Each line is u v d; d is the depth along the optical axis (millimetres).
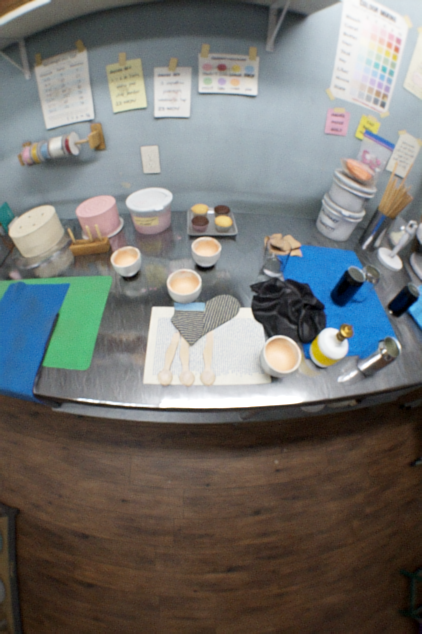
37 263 695
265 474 1077
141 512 942
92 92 519
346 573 622
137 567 736
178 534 878
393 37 232
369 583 523
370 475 998
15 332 539
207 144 723
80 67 429
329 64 413
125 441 1175
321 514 904
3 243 788
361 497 924
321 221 805
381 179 750
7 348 508
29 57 335
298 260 717
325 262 719
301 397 467
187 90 551
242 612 552
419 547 568
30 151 589
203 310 588
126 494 996
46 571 603
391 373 488
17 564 570
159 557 787
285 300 580
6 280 663
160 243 755
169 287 555
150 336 552
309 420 1250
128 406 455
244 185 866
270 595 615
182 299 557
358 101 498
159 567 748
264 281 661
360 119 557
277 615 511
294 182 836
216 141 712
